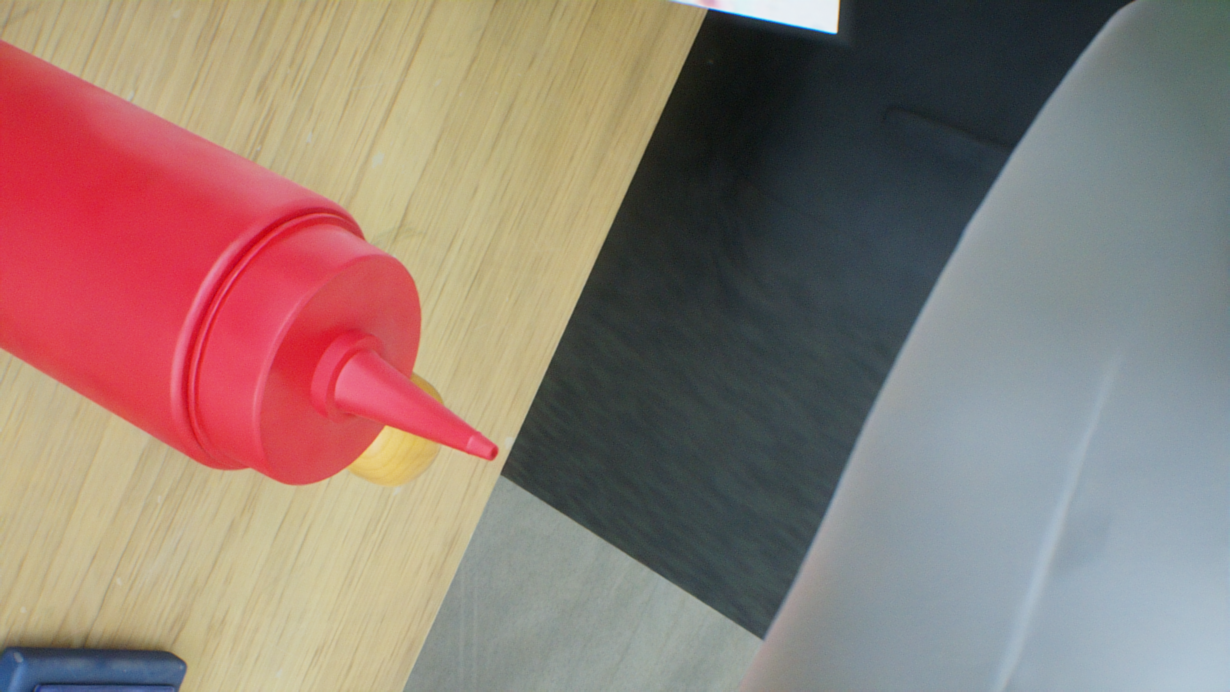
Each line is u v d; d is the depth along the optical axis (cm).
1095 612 12.6
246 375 44.7
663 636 314.8
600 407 143.0
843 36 111.7
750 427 129.5
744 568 149.0
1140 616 12.5
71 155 47.0
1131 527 12.8
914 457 13.8
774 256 111.7
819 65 111.4
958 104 108.1
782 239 110.7
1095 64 15.9
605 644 303.3
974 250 14.8
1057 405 13.5
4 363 65.4
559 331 86.3
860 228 107.9
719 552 149.7
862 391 116.0
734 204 113.4
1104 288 13.9
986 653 12.8
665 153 118.6
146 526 73.1
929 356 14.3
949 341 14.3
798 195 109.6
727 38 115.8
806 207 109.4
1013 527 13.1
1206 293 13.5
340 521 80.9
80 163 46.9
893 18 111.3
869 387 115.1
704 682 330.4
